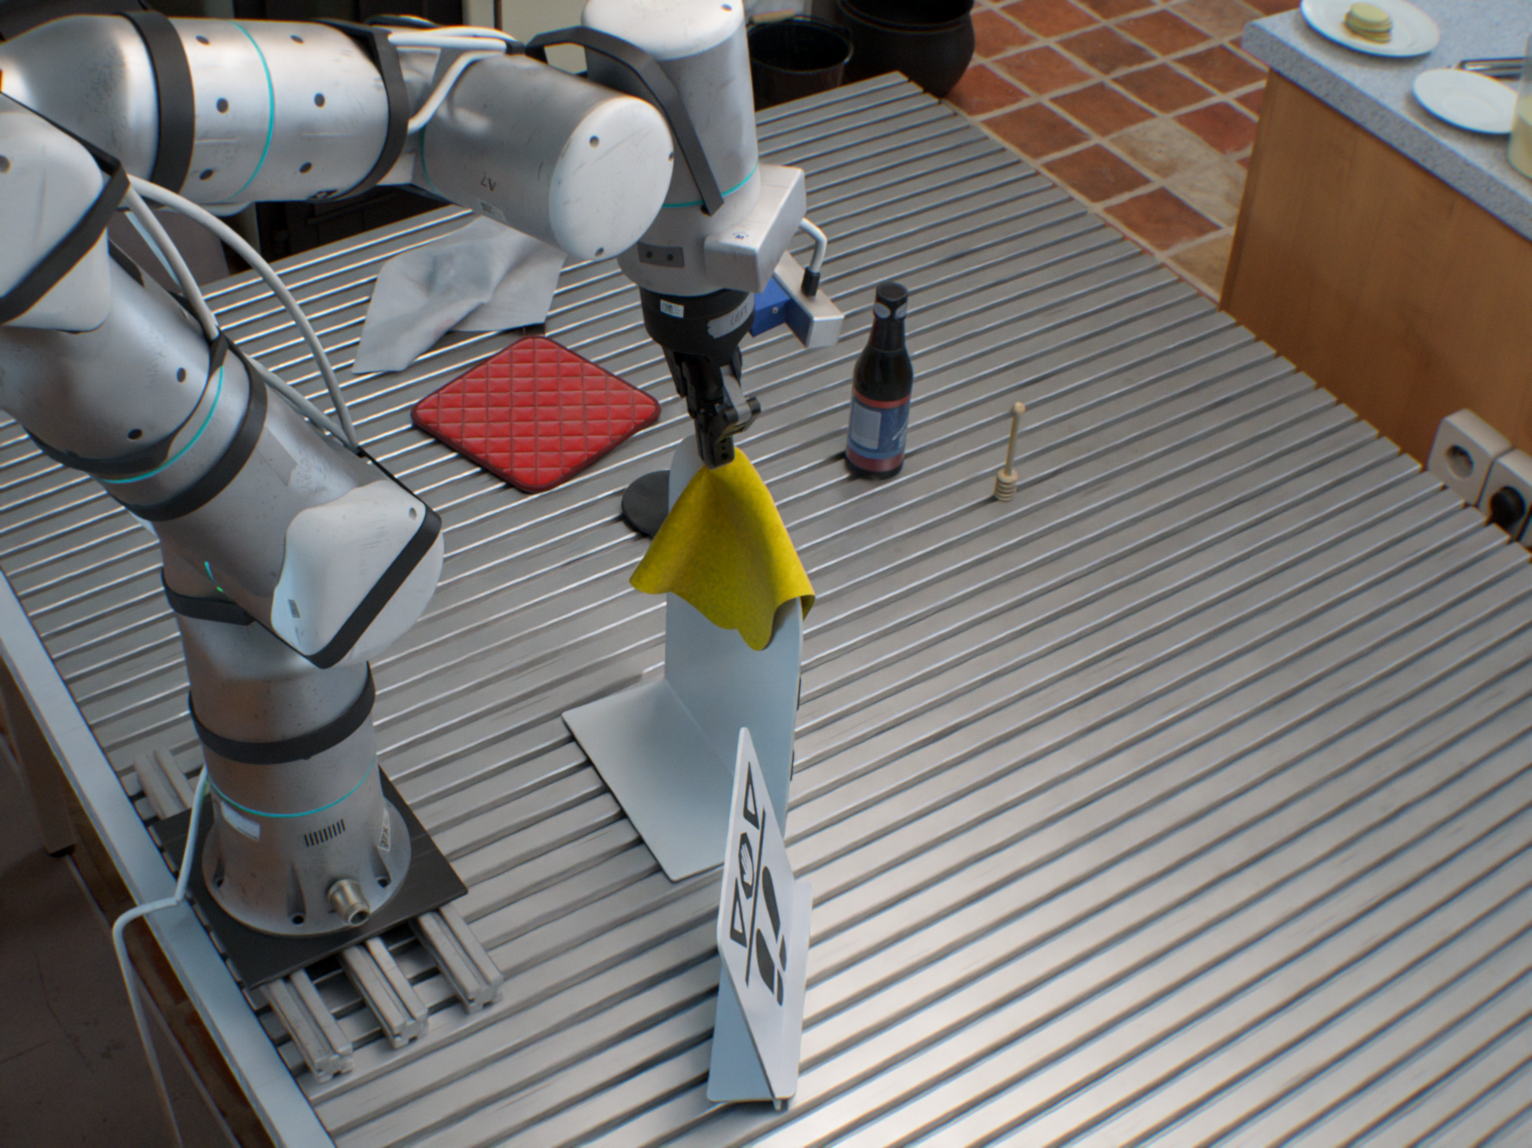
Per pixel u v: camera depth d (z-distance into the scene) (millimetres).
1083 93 3965
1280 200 2433
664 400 2071
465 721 1764
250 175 1125
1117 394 2094
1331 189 2350
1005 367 2123
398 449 2011
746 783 1478
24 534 1920
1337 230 2368
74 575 1884
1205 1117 1476
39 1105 2304
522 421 2027
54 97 1030
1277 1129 1467
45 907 2511
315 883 1527
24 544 1911
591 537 1923
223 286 2207
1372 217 2309
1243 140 3860
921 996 1557
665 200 1277
